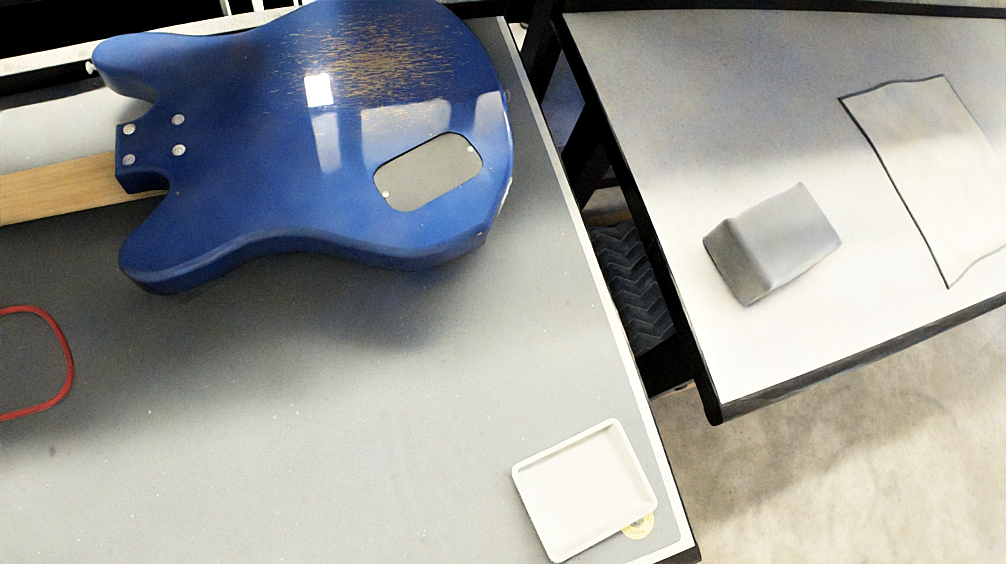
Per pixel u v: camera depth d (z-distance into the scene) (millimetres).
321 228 488
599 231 1337
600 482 532
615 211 1576
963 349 1688
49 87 556
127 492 447
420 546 486
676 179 676
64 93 557
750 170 706
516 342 566
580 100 1686
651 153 682
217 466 473
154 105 496
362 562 471
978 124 866
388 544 481
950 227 759
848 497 1427
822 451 1458
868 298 679
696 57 758
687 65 748
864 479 1455
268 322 524
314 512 477
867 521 1414
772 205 617
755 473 1400
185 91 507
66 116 549
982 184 814
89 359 477
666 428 1394
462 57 581
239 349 511
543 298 588
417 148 535
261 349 515
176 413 479
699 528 1325
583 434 526
